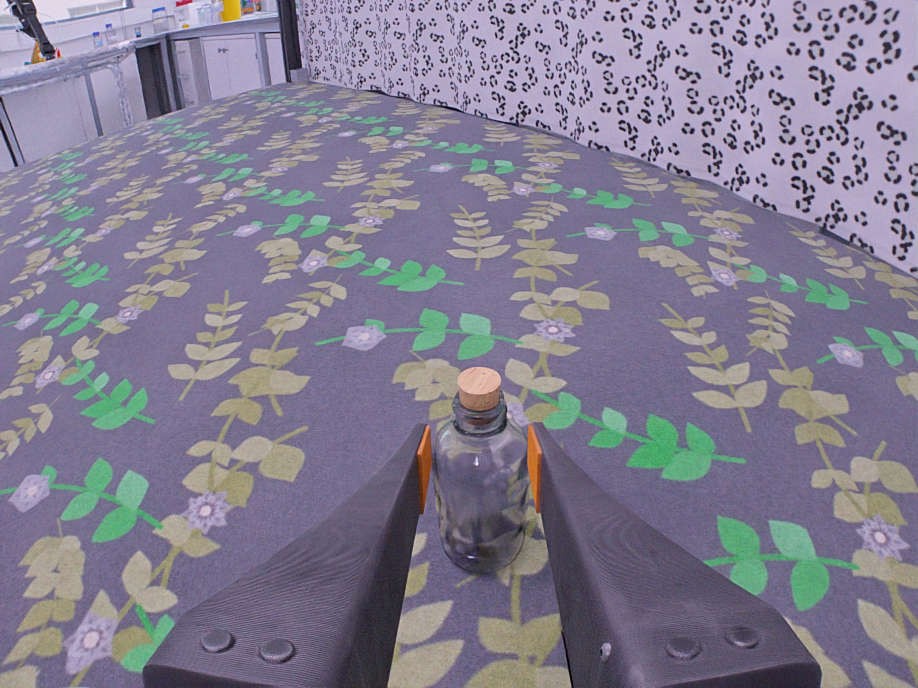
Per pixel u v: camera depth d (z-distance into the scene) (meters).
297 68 1.366
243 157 0.799
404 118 0.922
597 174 0.657
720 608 0.064
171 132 1.032
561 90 0.769
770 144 0.537
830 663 0.181
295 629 0.063
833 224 0.521
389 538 0.097
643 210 0.565
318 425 0.324
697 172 0.647
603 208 0.570
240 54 2.138
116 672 0.189
